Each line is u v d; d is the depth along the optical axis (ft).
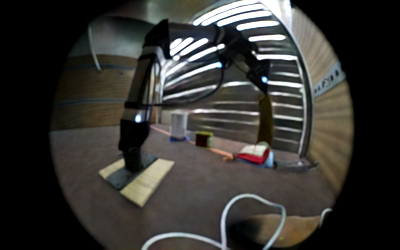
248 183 0.646
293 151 1.163
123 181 0.411
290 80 1.043
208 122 2.698
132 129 0.523
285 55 0.910
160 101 4.866
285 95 1.221
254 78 0.703
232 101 2.115
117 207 0.219
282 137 1.367
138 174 0.573
